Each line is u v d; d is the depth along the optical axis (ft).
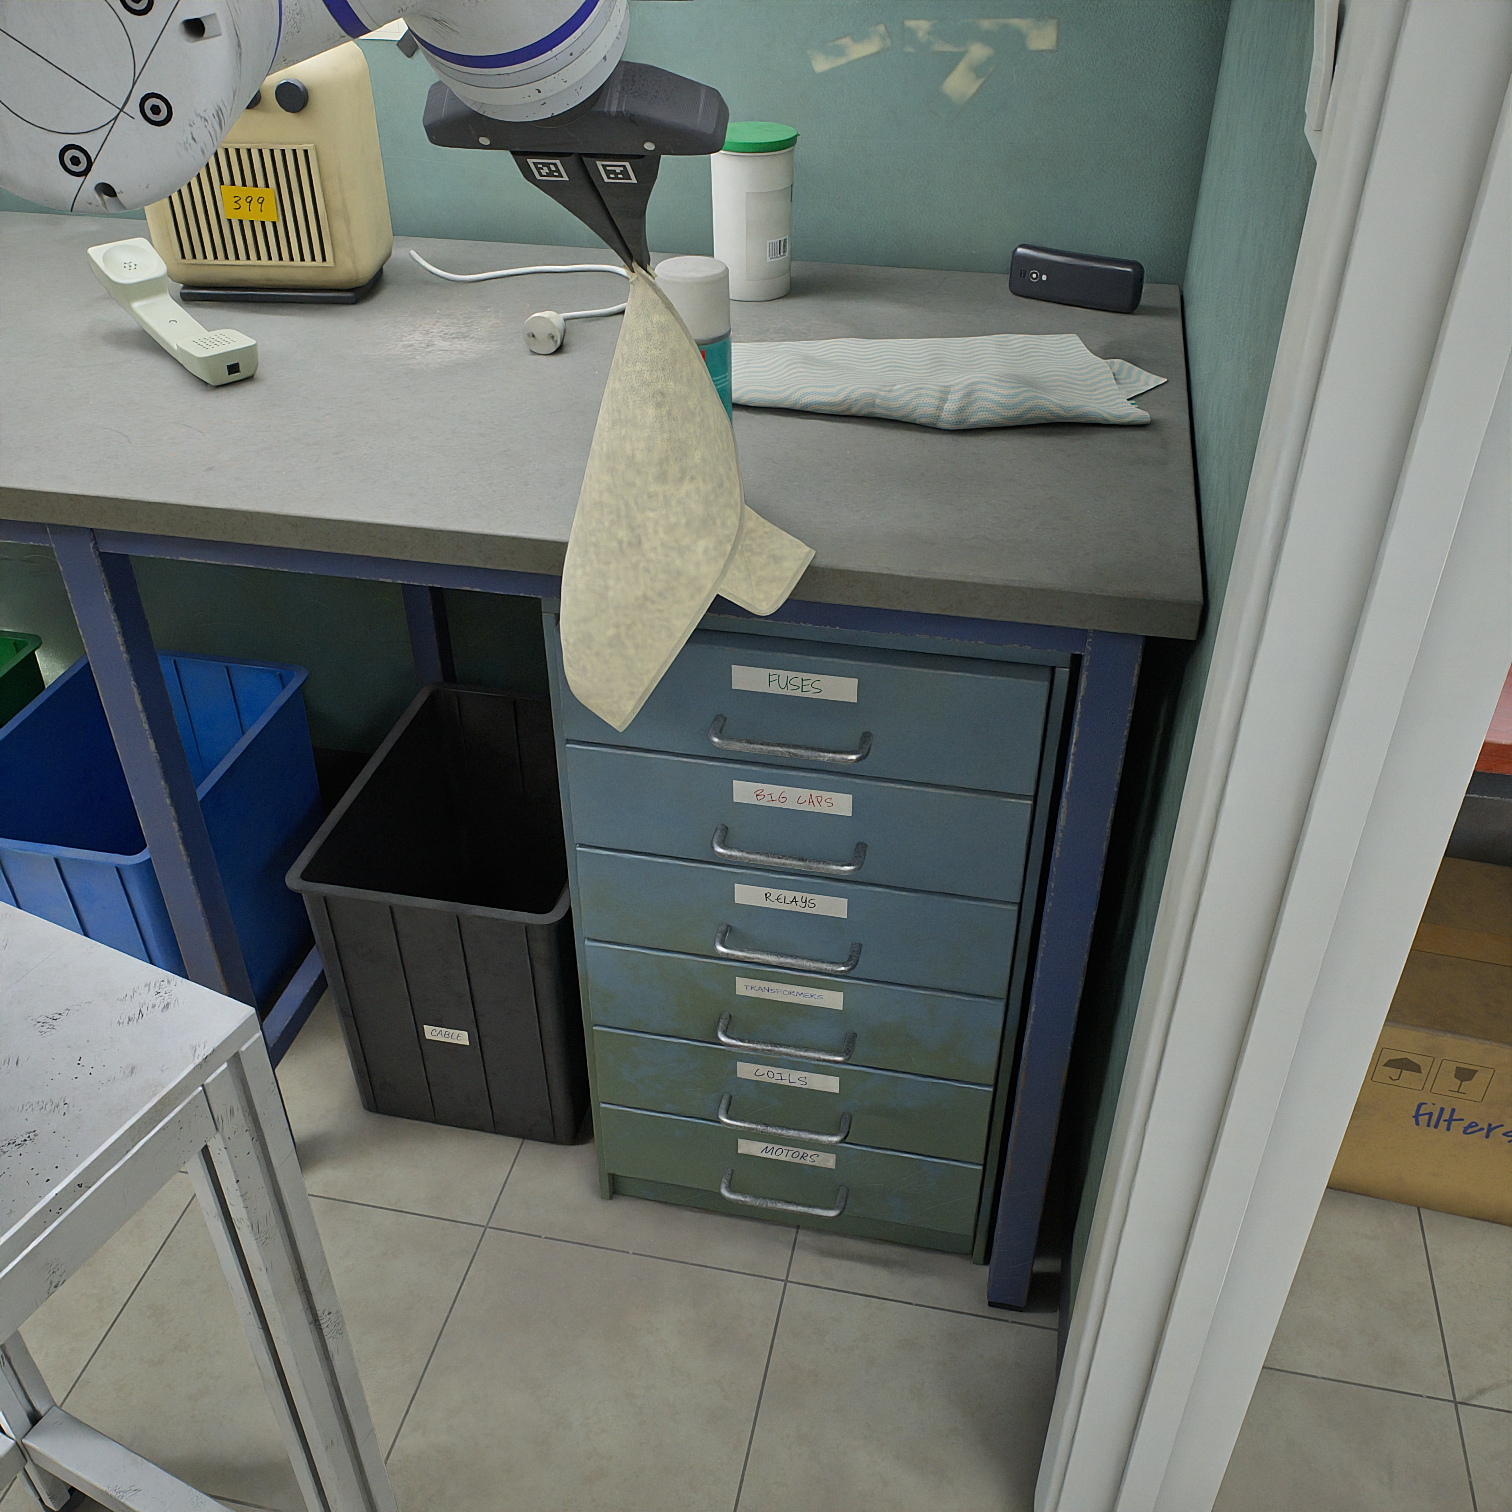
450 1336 4.819
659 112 2.359
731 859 3.983
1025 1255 4.701
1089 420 3.906
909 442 3.848
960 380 3.934
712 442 3.104
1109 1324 3.569
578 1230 5.156
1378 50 1.931
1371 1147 5.135
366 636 6.499
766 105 4.867
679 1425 4.568
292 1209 2.642
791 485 3.634
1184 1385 3.584
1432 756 2.494
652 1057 4.696
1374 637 2.348
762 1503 4.369
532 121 2.359
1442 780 2.517
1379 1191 5.240
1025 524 3.458
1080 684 3.455
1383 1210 5.225
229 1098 2.396
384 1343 4.798
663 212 5.142
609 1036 4.680
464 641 6.404
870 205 4.984
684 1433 4.547
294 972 6.214
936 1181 4.761
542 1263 5.046
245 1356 4.761
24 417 3.986
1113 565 3.292
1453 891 5.342
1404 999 4.893
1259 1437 4.536
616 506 3.115
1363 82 1.959
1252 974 2.849
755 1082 4.664
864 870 4.065
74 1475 3.992
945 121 4.782
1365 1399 4.639
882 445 3.832
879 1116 4.637
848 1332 4.831
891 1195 4.849
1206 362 3.858
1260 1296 3.394
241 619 6.589
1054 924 3.884
